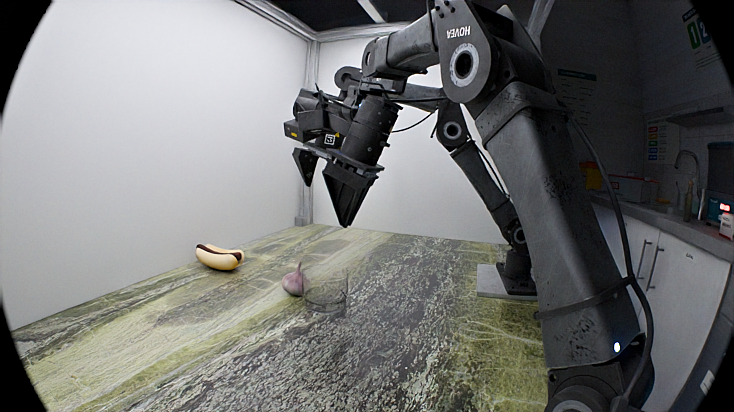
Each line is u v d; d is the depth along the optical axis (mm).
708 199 519
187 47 577
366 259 821
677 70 919
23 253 251
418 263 801
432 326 482
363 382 339
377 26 987
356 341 434
